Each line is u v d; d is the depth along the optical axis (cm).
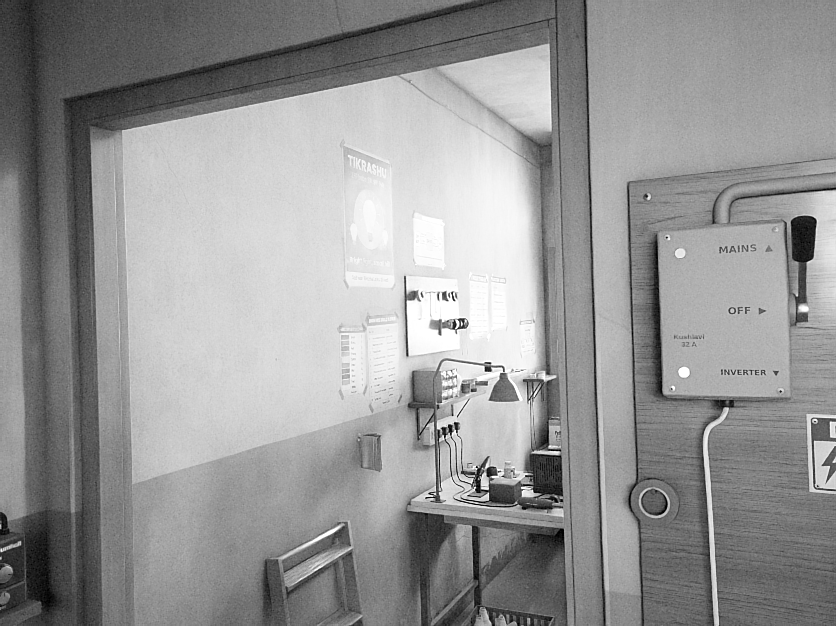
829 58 89.6
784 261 81.8
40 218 158.3
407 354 321.2
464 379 372.5
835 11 89.3
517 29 109.9
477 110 415.3
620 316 101.2
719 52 95.2
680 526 96.1
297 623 241.0
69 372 154.6
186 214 199.0
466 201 395.2
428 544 318.1
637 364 98.3
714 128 95.5
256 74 133.1
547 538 487.5
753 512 92.0
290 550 238.4
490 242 429.6
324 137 264.7
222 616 208.0
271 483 230.1
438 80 364.0
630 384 100.7
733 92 94.4
